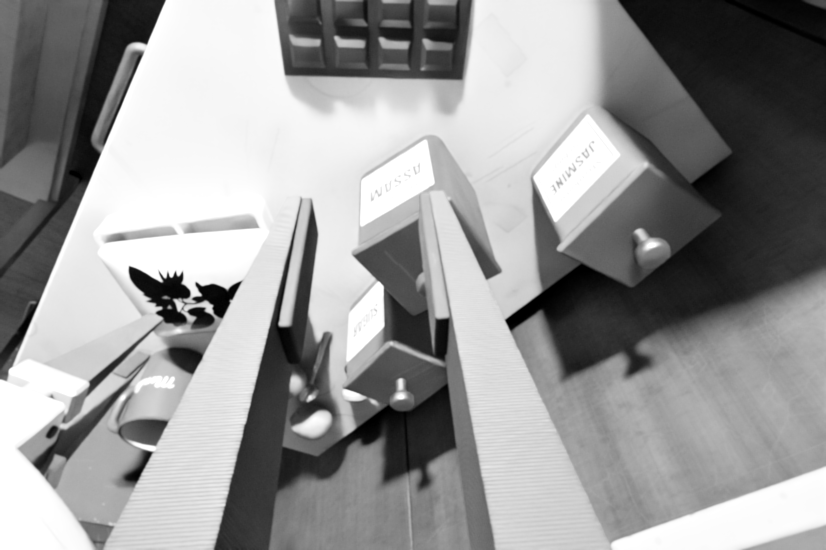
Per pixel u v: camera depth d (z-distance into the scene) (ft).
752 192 1.319
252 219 1.338
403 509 1.869
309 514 2.408
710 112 1.553
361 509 2.084
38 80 3.121
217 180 1.273
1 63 2.734
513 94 1.162
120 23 3.350
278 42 1.045
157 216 1.273
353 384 1.393
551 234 1.484
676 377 1.256
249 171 1.261
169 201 1.309
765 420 1.058
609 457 1.302
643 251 0.987
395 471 2.015
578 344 1.555
